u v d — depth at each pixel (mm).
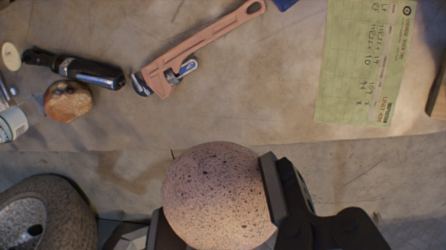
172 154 1277
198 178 109
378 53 363
